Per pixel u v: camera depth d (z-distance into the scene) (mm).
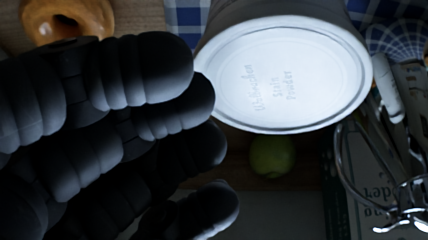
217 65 167
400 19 263
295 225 507
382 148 268
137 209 75
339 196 416
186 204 86
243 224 511
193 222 83
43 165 52
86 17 252
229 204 84
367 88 168
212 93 69
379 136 269
